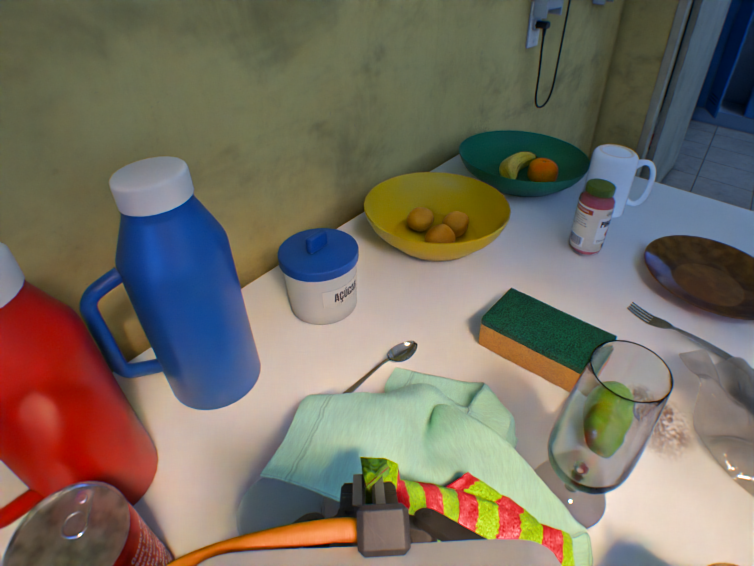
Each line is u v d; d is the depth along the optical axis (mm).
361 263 733
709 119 3459
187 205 398
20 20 359
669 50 1751
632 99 1939
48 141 414
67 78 406
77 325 341
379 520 100
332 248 599
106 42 421
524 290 676
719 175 2697
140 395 526
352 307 633
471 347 587
